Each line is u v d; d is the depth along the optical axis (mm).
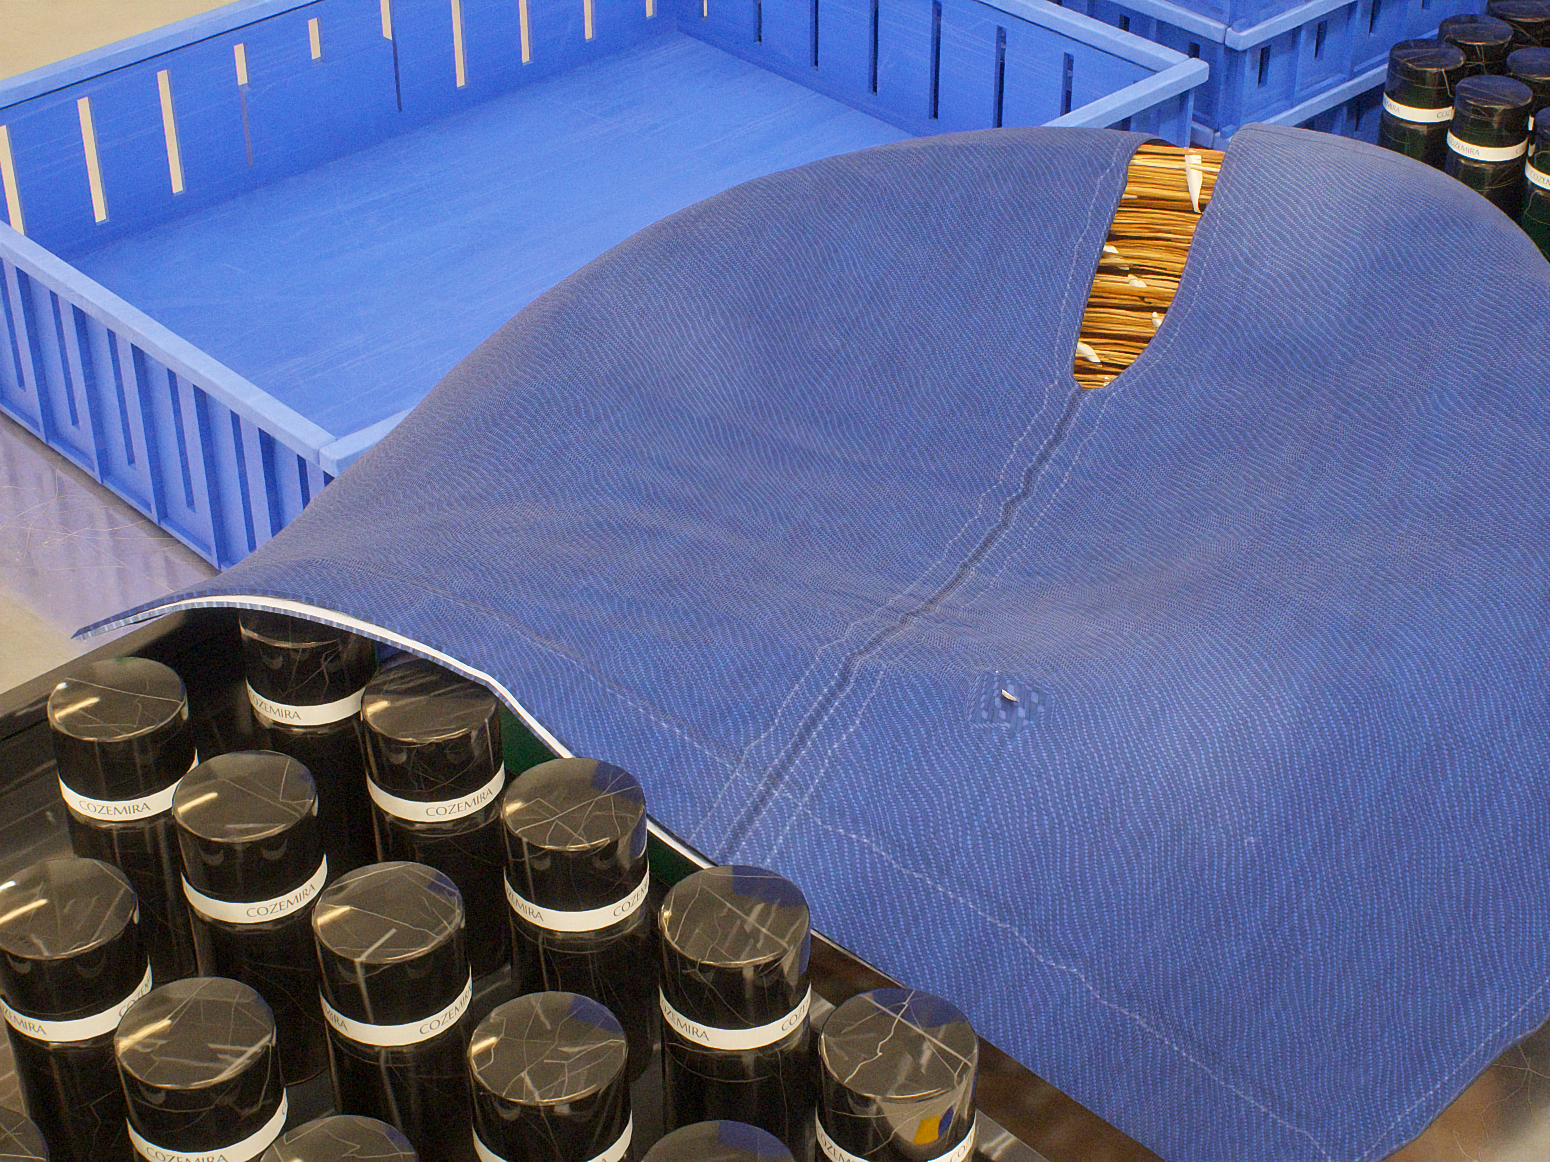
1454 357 759
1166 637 651
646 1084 595
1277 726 627
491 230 1083
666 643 630
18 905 536
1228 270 820
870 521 725
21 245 912
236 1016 511
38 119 1027
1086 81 1067
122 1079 505
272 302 1037
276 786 566
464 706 588
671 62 1212
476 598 622
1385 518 709
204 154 1087
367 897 538
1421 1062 645
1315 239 813
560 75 1201
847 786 609
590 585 645
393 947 526
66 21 3279
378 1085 543
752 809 603
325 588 609
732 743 611
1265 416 772
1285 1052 637
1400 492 718
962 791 611
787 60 1193
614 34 1215
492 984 620
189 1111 500
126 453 922
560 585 641
